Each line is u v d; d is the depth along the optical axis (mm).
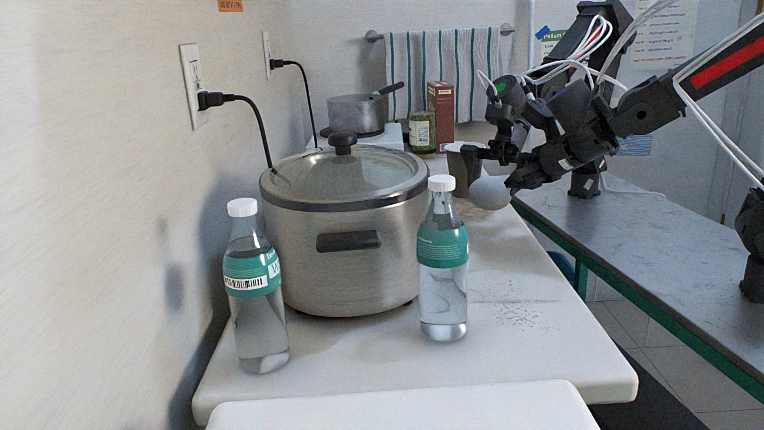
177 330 674
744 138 1902
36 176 412
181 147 723
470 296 801
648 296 851
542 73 1094
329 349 692
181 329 688
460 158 1172
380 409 477
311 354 683
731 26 1878
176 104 713
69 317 445
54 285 427
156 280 620
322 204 675
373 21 1843
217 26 926
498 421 456
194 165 771
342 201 676
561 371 627
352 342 704
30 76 412
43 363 408
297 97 1858
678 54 1904
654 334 1979
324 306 729
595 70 1075
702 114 716
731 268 905
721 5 1853
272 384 631
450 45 1796
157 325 616
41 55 427
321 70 1894
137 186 584
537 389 491
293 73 1794
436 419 462
